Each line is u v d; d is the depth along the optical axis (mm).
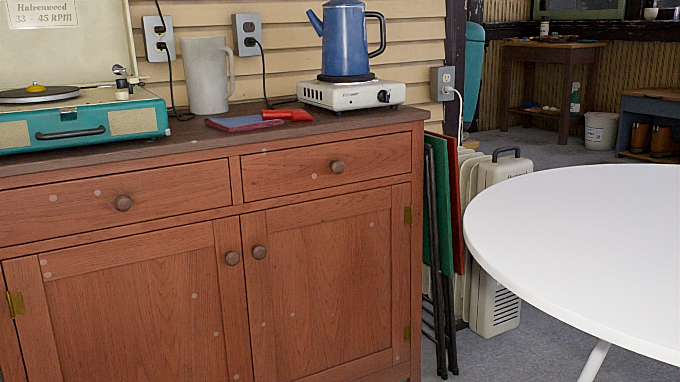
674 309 566
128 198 1108
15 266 1070
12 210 1044
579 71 4606
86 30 1383
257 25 1564
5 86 1329
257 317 1349
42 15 1333
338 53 1428
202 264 1255
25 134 1052
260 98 1672
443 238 1523
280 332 1398
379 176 1414
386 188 1433
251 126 1257
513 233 768
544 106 4984
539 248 718
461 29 1950
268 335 1376
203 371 1324
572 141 4548
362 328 1519
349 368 1525
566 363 1736
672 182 963
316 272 1404
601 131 4182
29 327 1110
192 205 1204
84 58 1394
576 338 1864
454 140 1426
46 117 1062
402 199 1466
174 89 1554
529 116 5061
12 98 1100
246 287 1316
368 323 1525
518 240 744
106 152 1088
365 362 1546
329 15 1418
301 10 1668
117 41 1421
